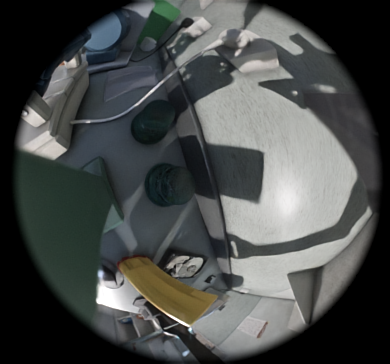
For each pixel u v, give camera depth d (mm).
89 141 77
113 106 99
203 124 176
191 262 195
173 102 184
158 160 186
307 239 52
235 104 118
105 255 70
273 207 129
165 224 187
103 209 50
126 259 92
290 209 101
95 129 83
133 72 88
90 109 50
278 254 117
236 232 208
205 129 178
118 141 128
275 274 106
